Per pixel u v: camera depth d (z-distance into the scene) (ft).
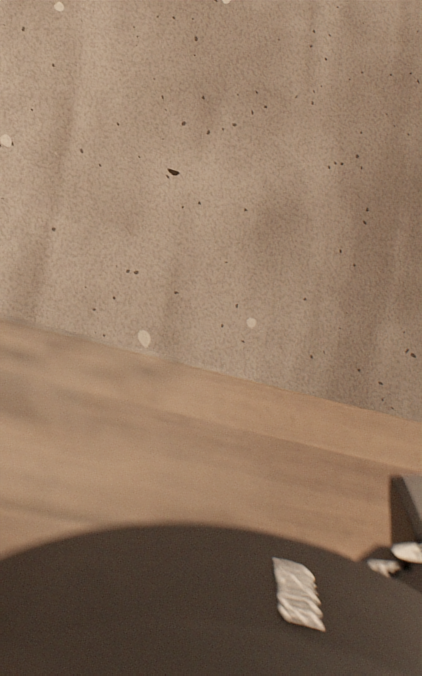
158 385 1.581
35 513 1.511
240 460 1.598
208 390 1.599
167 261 4.385
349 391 4.514
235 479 1.592
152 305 4.345
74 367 1.551
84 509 1.530
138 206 4.384
